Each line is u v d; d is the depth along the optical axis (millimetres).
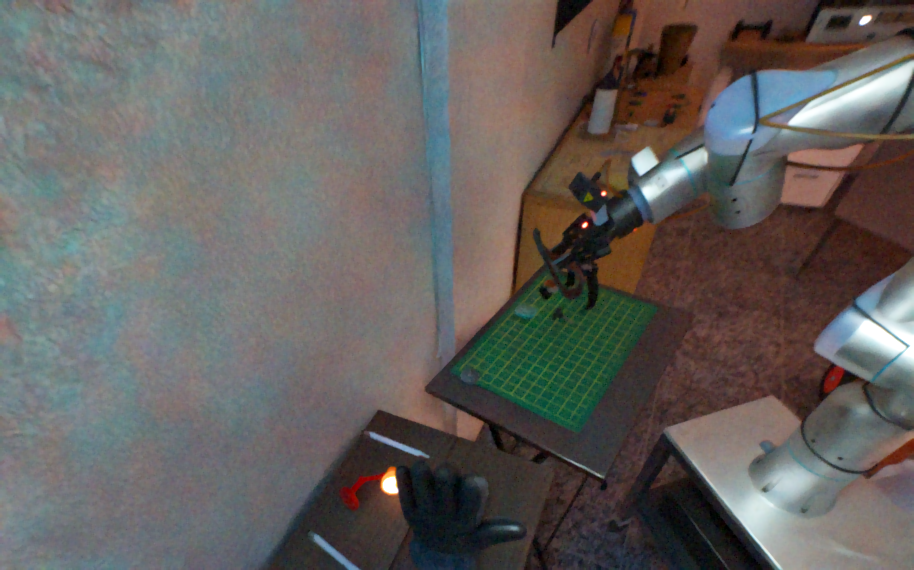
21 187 304
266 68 445
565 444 837
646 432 1751
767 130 588
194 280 440
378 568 675
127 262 378
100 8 316
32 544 378
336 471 787
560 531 1514
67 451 380
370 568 676
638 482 1270
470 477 456
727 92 618
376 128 634
